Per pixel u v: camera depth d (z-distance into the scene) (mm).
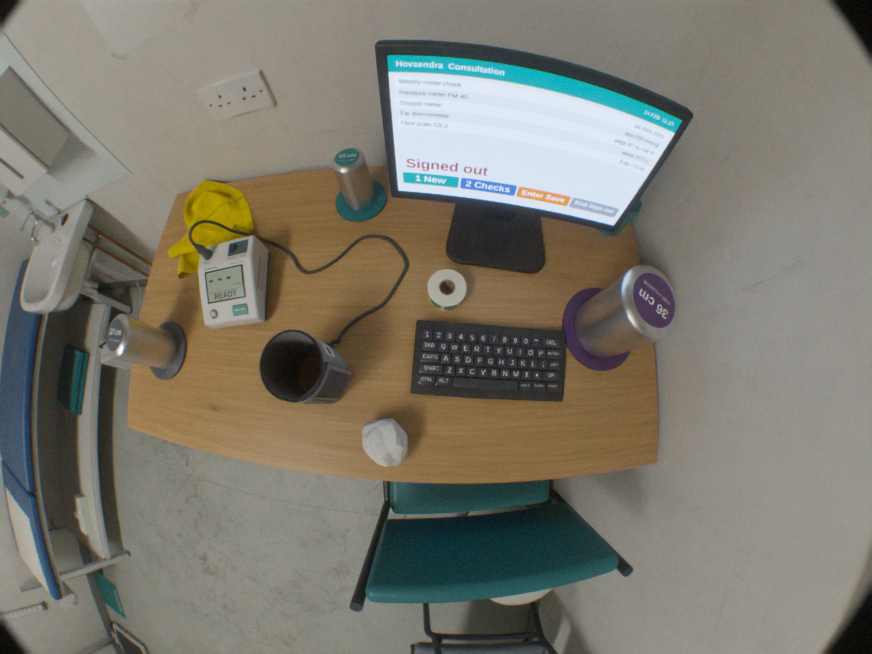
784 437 213
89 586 766
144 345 448
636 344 410
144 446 1179
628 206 402
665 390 516
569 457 497
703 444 382
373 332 560
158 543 1037
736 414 318
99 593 820
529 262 574
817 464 143
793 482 175
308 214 625
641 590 417
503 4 292
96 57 206
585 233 605
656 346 559
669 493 443
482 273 584
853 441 93
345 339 557
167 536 1055
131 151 483
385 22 333
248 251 516
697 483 374
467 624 982
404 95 308
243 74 387
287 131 551
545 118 307
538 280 580
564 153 348
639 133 285
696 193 405
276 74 406
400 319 565
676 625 271
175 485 1136
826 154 115
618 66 353
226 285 517
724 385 354
